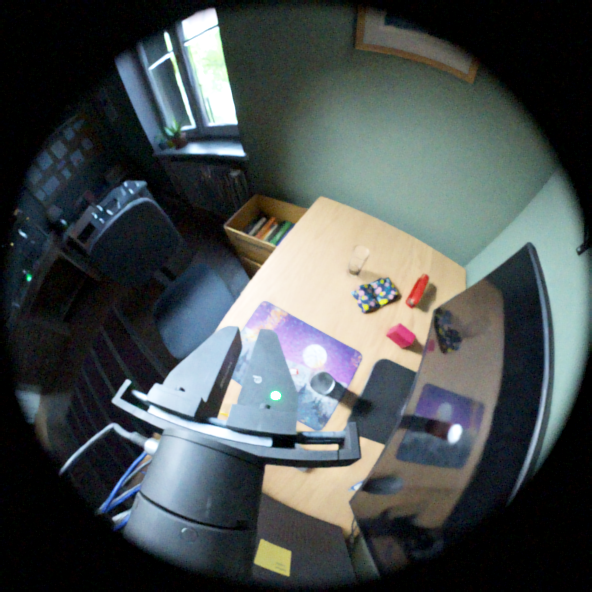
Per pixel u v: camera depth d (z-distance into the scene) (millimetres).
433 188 507
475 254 579
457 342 266
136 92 530
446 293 569
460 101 200
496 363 150
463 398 183
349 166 641
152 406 75
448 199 498
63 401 875
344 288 589
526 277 133
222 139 969
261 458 65
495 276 209
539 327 94
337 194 803
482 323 214
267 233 1040
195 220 1793
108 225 449
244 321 555
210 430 72
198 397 82
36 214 603
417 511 104
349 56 243
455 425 166
